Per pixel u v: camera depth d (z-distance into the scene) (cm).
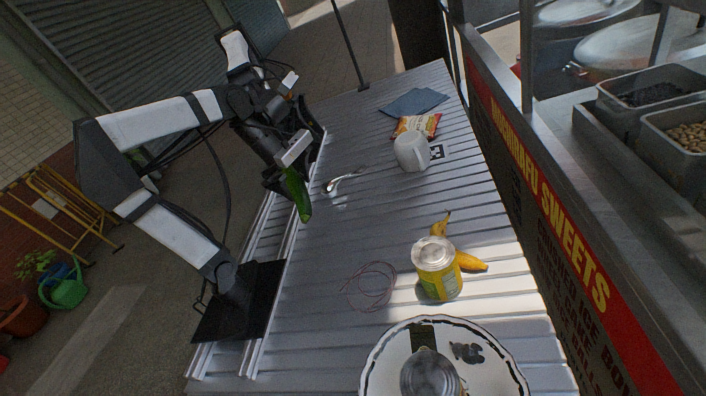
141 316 207.9
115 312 222.8
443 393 35.9
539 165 67.5
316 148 112.0
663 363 37.5
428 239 54.3
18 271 251.1
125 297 232.0
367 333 56.5
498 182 123.7
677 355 34.6
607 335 52.1
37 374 205.4
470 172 77.1
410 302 57.9
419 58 234.9
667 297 36.3
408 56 234.9
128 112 46.8
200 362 63.1
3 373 221.1
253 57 95.6
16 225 270.3
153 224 52.3
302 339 60.8
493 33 330.0
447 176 79.3
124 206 48.0
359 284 65.2
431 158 87.3
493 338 42.5
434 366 38.3
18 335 237.7
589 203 48.9
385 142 103.5
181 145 461.9
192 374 61.1
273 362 59.6
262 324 62.8
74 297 249.0
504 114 88.0
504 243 60.5
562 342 82.4
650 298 37.2
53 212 280.6
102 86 368.1
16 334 236.2
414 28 221.2
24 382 204.5
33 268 266.2
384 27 533.4
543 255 81.2
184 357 167.5
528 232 92.1
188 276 220.7
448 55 233.8
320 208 91.1
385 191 84.5
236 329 63.1
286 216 95.1
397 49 416.6
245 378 57.9
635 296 40.5
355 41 540.1
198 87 524.5
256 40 757.4
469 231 64.5
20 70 297.4
